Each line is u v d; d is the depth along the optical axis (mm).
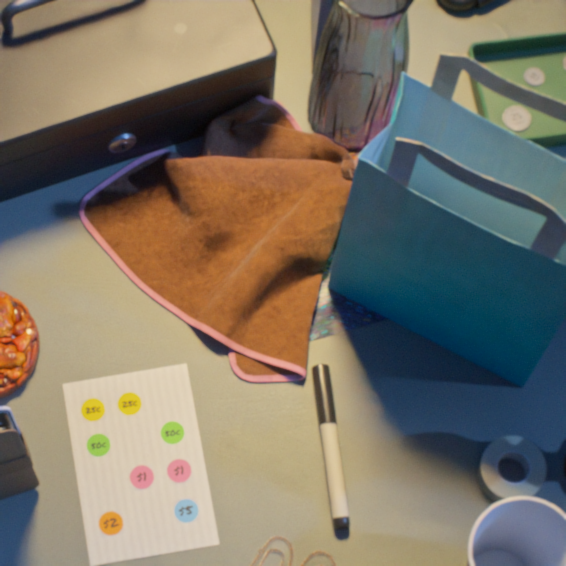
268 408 1200
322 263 1223
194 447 1191
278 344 1210
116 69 1203
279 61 1312
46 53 1211
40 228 1266
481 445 1181
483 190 966
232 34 1209
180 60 1203
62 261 1254
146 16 1219
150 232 1257
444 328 1181
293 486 1177
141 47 1209
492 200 1127
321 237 1213
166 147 1285
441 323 1176
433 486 1171
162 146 1279
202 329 1213
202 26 1213
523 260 1019
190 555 1161
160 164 1276
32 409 1209
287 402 1201
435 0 1328
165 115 1229
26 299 1243
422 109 1076
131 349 1223
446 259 1079
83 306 1239
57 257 1255
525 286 1050
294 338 1206
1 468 1100
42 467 1192
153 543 1165
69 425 1202
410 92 1067
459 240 1043
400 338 1216
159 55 1205
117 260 1249
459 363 1206
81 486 1184
